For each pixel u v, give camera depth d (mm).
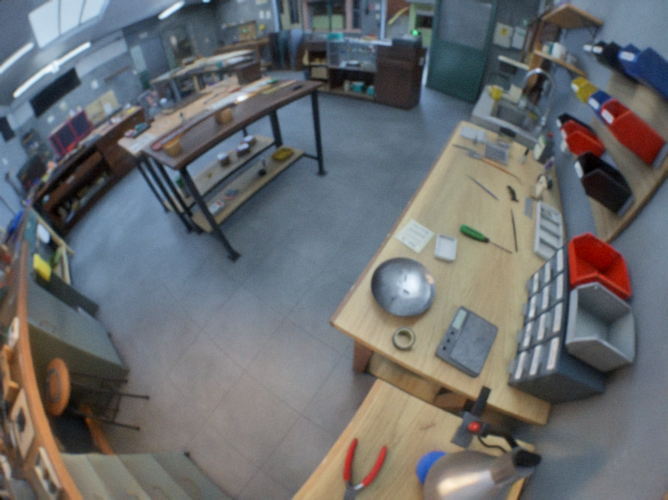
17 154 1247
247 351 1222
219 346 1229
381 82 2878
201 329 1285
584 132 472
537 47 1102
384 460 318
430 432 345
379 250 578
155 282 1472
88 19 1088
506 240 592
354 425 362
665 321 132
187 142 1012
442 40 3002
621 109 236
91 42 1991
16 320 313
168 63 4436
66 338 632
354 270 1538
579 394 247
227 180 2147
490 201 686
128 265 1560
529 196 711
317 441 945
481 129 1013
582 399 250
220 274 1523
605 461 111
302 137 2581
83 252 1652
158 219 1872
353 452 322
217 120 1110
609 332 252
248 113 1159
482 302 488
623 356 175
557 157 841
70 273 1484
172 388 1043
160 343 1203
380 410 377
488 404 367
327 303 1405
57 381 442
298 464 865
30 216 928
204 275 1516
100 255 1626
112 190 2287
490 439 319
